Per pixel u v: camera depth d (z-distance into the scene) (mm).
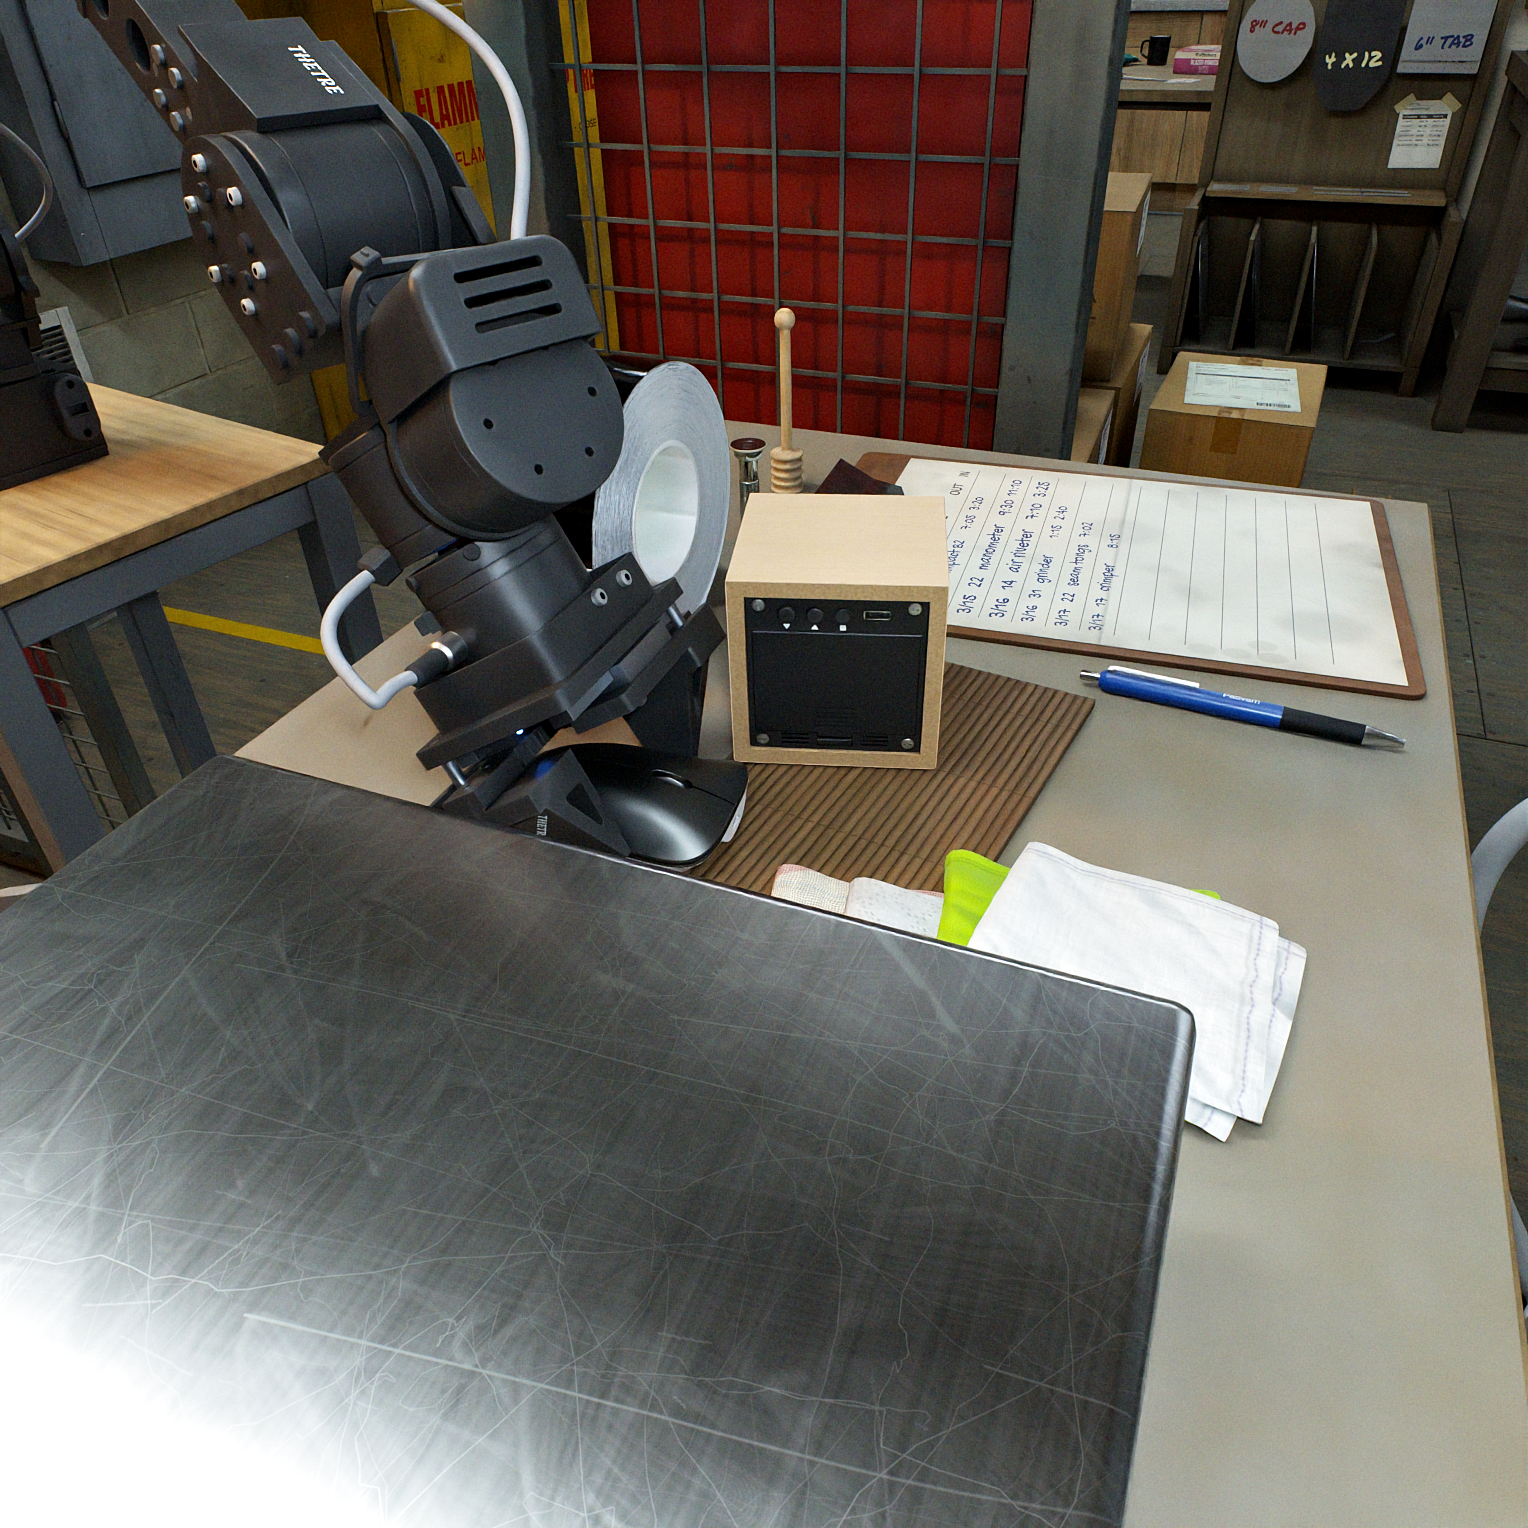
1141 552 645
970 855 427
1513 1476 263
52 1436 192
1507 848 893
